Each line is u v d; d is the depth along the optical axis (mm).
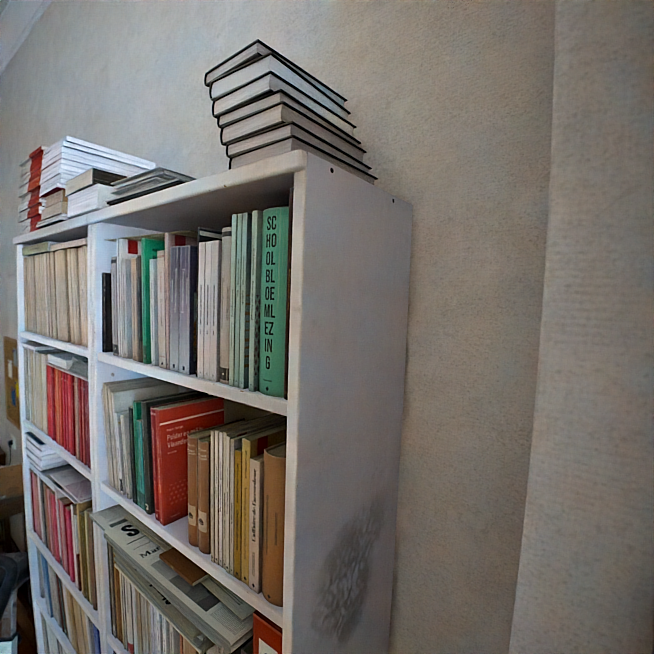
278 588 503
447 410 651
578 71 271
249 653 554
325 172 462
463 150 618
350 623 589
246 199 587
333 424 512
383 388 616
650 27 243
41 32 1904
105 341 808
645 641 256
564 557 288
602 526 272
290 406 458
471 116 608
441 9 628
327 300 483
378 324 588
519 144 567
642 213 253
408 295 663
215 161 1013
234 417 952
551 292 289
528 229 565
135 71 1274
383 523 652
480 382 616
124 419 761
